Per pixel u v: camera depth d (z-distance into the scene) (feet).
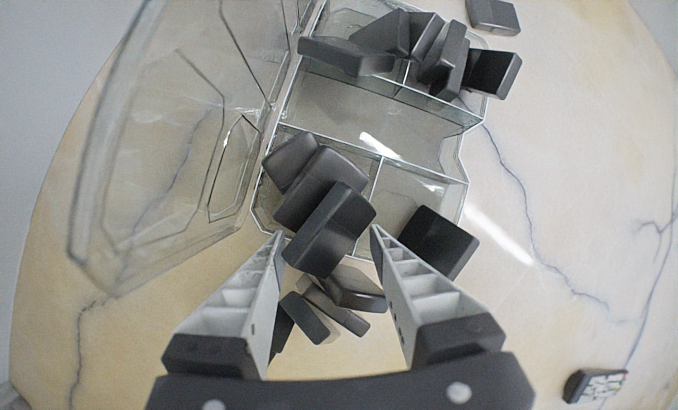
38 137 0.515
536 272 0.789
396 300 0.378
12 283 0.555
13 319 0.564
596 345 0.846
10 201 0.481
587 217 0.818
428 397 0.183
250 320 0.294
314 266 0.527
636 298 0.881
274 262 0.457
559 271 0.802
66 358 0.602
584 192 0.815
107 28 0.558
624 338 0.879
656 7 0.772
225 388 0.192
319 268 0.540
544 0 0.805
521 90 0.780
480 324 0.266
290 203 0.540
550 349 0.807
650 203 0.884
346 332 0.718
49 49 0.413
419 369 0.215
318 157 0.540
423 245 0.637
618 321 0.864
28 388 0.554
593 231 0.824
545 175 0.790
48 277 0.603
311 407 0.180
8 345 0.546
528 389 0.172
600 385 0.777
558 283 0.803
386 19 0.578
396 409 0.175
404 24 0.557
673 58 0.896
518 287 0.780
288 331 0.635
